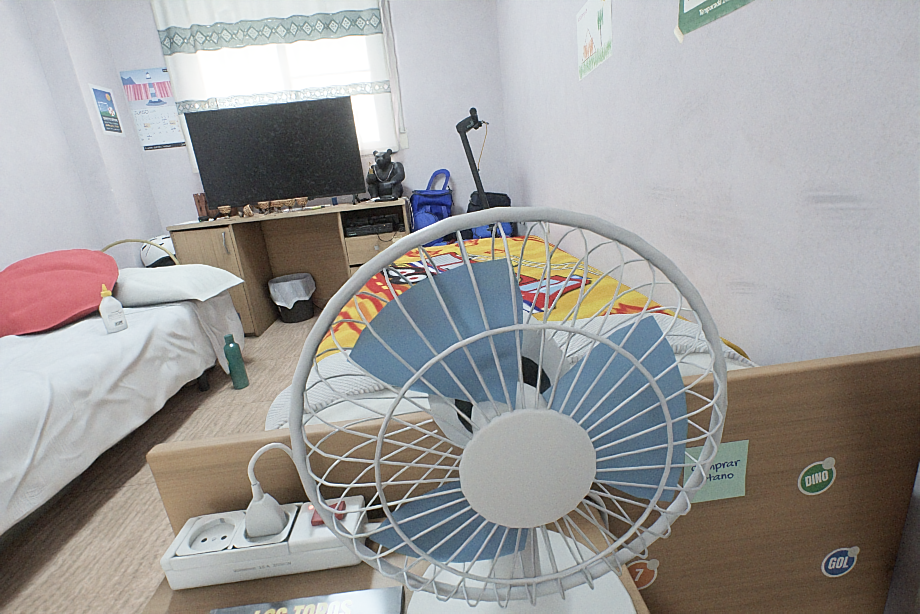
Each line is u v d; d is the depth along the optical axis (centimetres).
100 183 264.7
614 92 130.1
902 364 50.0
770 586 58.3
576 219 20.3
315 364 20.9
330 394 59.3
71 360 135.4
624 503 52.7
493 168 315.1
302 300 300.5
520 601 31.5
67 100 251.2
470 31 289.6
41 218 234.1
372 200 277.2
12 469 107.6
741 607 59.0
